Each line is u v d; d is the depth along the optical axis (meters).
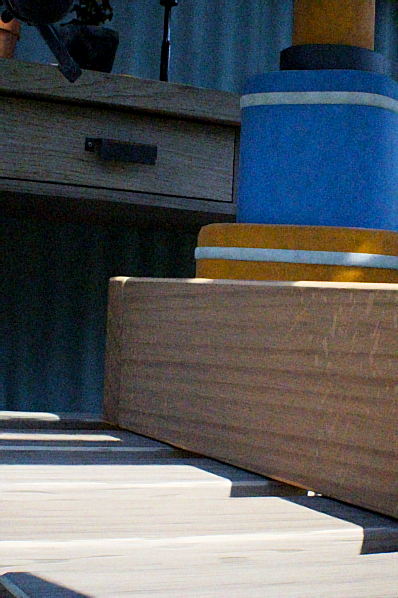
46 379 2.015
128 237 2.077
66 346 2.042
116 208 1.599
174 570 0.205
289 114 1.225
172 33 2.112
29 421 0.438
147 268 2.097
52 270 2.014
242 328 0.336
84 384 2.042
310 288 0.303
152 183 1.516
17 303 1.987
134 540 0.231
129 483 0.302
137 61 2.075
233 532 0.243
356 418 0.281
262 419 0.323
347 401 0.285
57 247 2.014
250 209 1.249
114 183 1.491
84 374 2.042
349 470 0.283
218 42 2.150
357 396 0.281
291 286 0.313
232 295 0.343
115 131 1.490
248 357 0.332
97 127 1.479
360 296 0.282
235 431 0.337
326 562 0.218
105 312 2.073
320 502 0.288
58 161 1.456
